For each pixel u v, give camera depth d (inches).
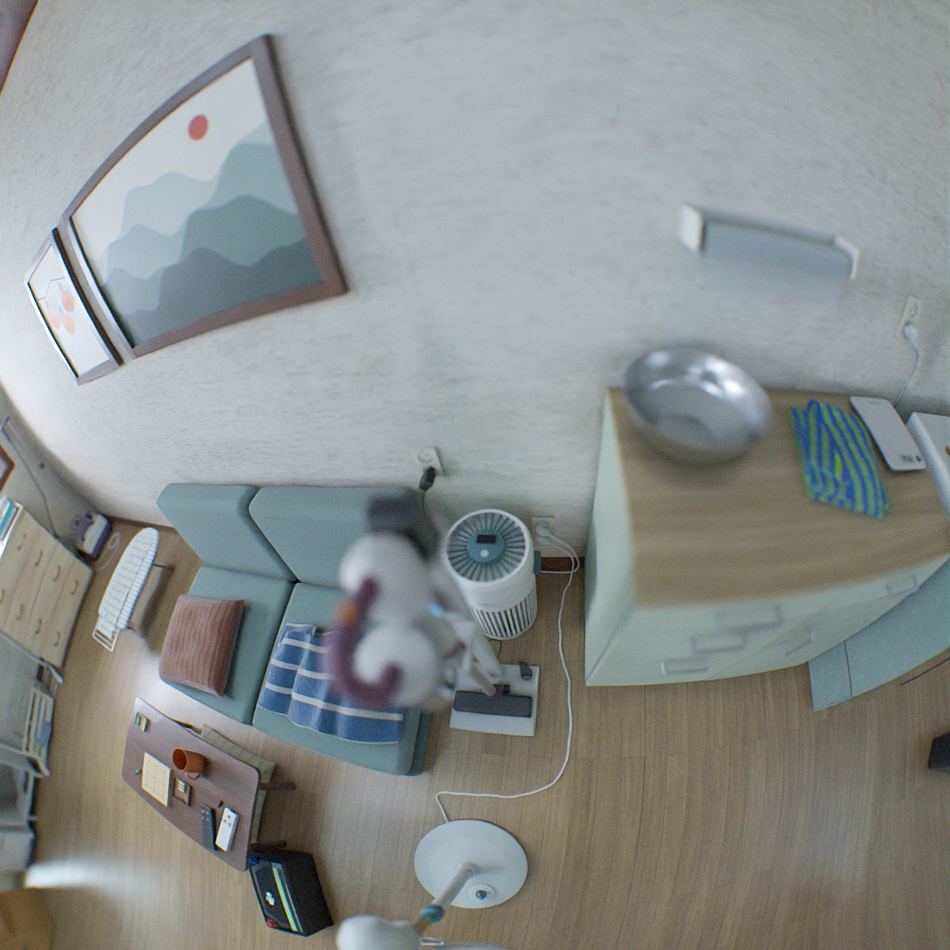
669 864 24.08
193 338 30.05
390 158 18.32
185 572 64.72
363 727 34.65
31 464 54.81
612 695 41.67
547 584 53.86
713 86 11.33
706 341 25.06
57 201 14.62
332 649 10.79
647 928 16.90
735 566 17.88
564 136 16.37
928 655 13.22
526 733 39.78
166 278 24.21
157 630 55.76
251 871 22.50
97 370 32.73
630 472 23.45
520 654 47.64
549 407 32.50
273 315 27.89
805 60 6.24
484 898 24.51
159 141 14.31
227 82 12.16
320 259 22.99
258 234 21.80
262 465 45.01
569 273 23.18
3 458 43.61
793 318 21.60
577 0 8.85
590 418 32.81
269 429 39.30
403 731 36.58
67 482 68.63
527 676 44.72
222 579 53.73
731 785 29.26
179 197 18.63
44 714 34.44
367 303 26.64
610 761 36.04
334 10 9.54
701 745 34.34
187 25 6.67
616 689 42.08
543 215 20.41
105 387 36.56
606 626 28.30
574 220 20.35
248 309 26.37
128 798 29.39
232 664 43.58
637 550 19.86
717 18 6.88
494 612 42.74
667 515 20.91
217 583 53.30
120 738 38.62
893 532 15.54
